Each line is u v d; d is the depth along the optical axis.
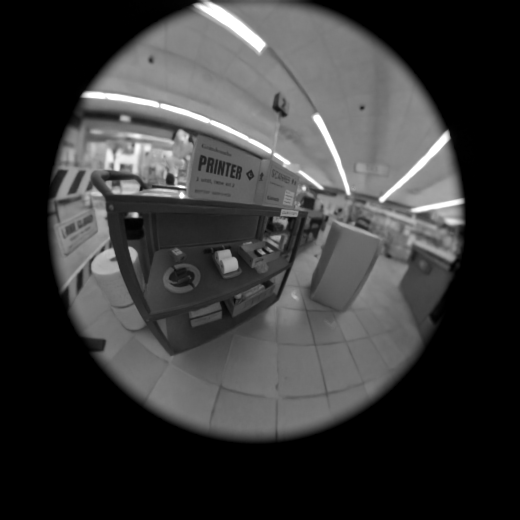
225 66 1.096
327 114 1.777
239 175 0.397
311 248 2.446
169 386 0.180
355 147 2.440
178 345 0.327
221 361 0.398
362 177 4.197
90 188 0.328
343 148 2.799
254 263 0.620
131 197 0.144
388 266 1.868
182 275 0.424
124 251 0.149
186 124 3.159
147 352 0.273
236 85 1.554
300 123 2.451
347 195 8.169
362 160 2.893
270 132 3.339
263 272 0.596
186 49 0.659
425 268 0.566
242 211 0.334
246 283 0.491
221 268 0.517
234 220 0.940
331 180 6.764
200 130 3.680
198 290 0.381
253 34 0.485
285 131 3.023
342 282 0.814
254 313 0.633
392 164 2.069
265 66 1.068
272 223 1.646
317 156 4.142
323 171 5.703
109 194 0.112
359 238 0.727
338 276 0.834
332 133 2.358
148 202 0.170
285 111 1.023
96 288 0.353
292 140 3.470
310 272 1.504
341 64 0.651
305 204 2.384
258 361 0.434
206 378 0.286
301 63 0.880
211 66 1.070
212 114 2.629
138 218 0.774
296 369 0.384
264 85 1.490
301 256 1.978
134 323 0.337
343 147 2.748
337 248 0.834
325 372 0.336
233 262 0.526
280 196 0.584
